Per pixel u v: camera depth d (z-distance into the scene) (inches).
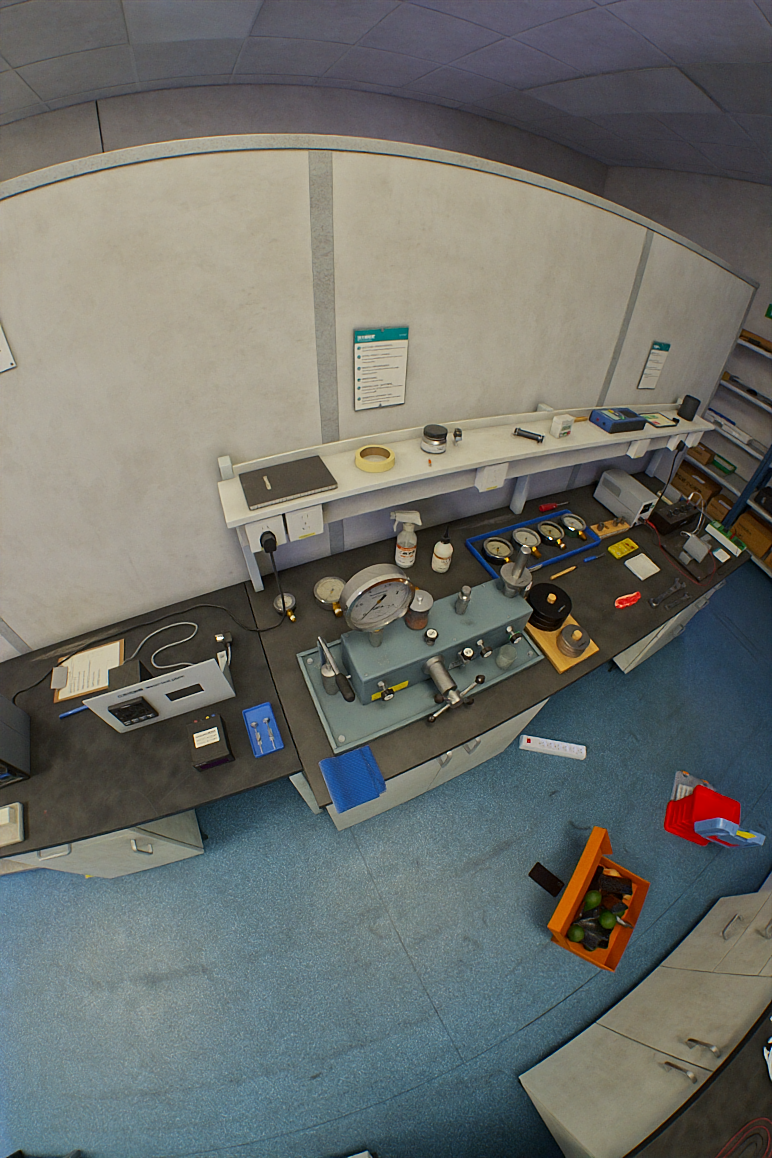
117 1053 29.09
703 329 49.37
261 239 23.79
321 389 35.66
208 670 33.45
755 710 68.66
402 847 55.74
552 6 21.81
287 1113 26.95
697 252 36.85
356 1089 30.18
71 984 34.77
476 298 34.35
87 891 45.72
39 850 25.81
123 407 28.43
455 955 44.07
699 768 61.34
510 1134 23.99
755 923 29.48
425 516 55.15
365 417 40.05
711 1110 10.39
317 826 57.74
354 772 33.23
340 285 29.02
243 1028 35.42
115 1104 23.19
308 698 38.38
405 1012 38.37
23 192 13.52
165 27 25.26
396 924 47.52
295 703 37.95
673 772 61.51
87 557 36.28
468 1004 38.83
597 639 43.60
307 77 54.03
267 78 52.58
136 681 32.82
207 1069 30.24
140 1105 24.10
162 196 18.47
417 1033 36.14
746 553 56.32
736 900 37.56
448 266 30.88
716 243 80.03
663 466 76.34
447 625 37.59
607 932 40.78
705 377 59.42
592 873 47.46
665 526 56.83
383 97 66.51
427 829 57.72
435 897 50.28
